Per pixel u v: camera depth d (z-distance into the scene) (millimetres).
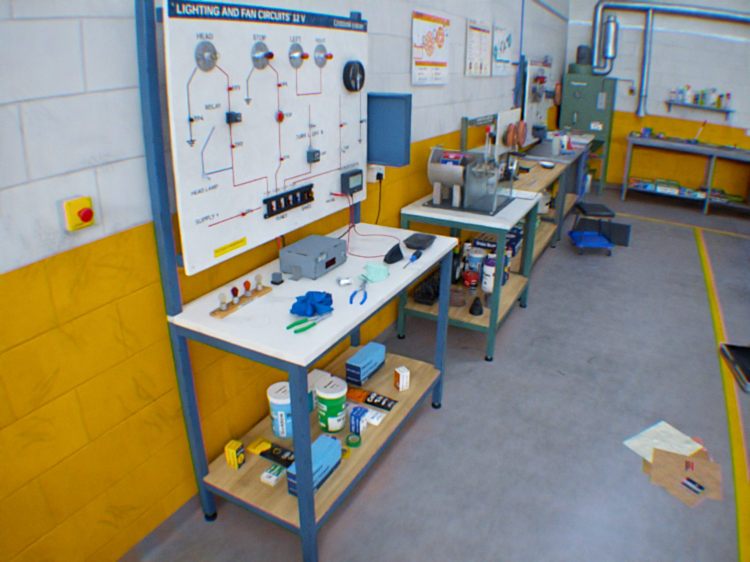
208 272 1873
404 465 2341
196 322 1623
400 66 2856
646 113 7050
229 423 2135
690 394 2796
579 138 6175
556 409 2717
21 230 1221
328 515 1816
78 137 1313
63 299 1370
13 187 1178
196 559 1825
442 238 2412
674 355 3207
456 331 3531
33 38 1127
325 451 1919
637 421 2594
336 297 1807
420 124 3235
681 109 6903
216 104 1567
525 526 1992
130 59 1398
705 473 2191
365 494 2173
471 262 3687
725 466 2223
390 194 3051
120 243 1511
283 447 2072
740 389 2812
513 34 4736
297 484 1645
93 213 1407
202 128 1539
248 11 1590
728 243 5455
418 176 3357
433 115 3389
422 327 3582
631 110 7260
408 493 2179
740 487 2082
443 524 2017
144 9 1309
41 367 1338
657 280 4394
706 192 6747
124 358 1600
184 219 1552
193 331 1637
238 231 1778
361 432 2181
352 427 2185
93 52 1288
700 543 1823
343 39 2091
